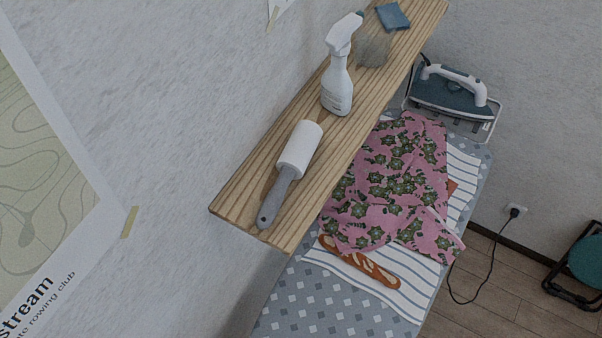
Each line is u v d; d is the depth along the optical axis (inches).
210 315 42.04
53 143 17.22
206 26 22.90
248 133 32.73
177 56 21.89
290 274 47.28
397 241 48.62
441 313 79.07
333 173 33.31
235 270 42.89
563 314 78.32
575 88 54.43
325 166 33.64
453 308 79.52
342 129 35.51
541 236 78.72
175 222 28.73
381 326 44.23
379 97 37.31
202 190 30.18
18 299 18.77
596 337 75.79
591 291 80.49
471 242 86.49
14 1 13.35
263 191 32.51
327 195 32.36
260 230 30.84
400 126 57.01
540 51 53.46
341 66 32.48
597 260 69.16
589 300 78.47
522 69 56.67
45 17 14.61
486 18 54.18
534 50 53.81
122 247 24.57
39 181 17.33
